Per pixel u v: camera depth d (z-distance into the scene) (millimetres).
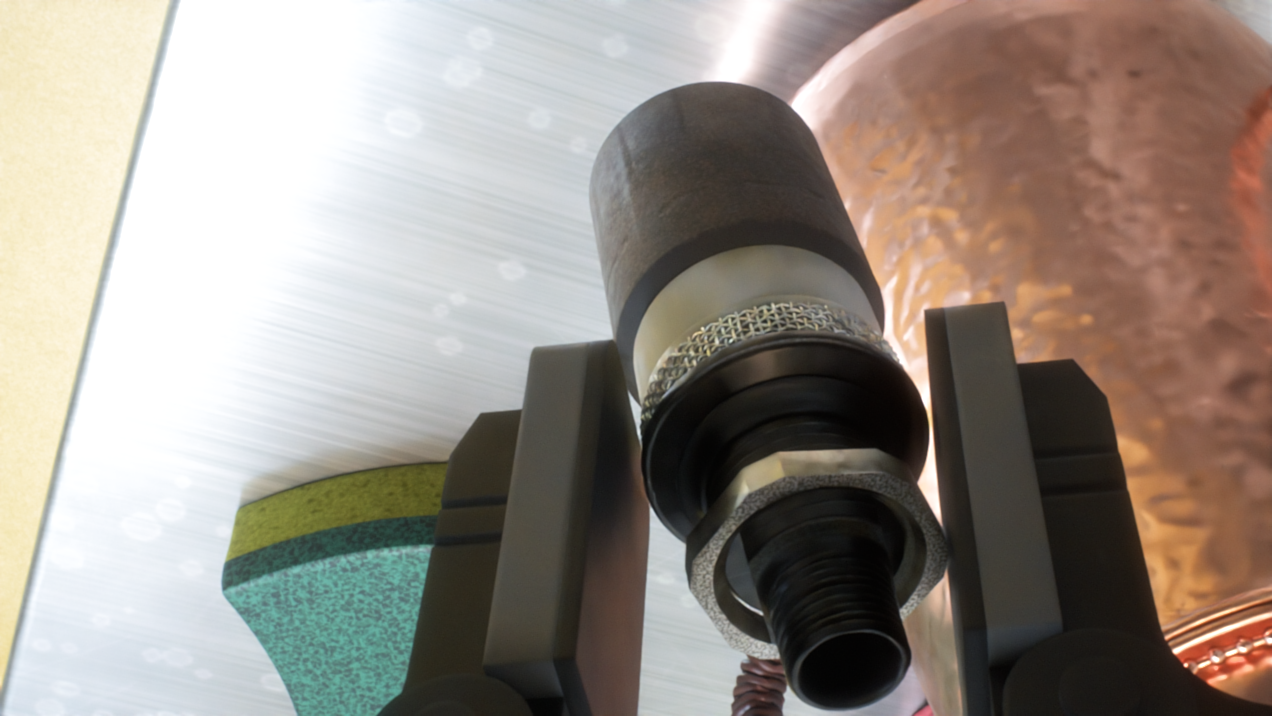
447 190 329
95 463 362
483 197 330
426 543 346
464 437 141
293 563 347
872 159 280
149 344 345
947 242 261
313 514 358
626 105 321
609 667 127
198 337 345
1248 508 207
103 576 380
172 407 354
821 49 316
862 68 290
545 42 312
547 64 314
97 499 367
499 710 111
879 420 141
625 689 133
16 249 1015
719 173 160
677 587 394
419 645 124
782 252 151
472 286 342
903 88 282
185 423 357
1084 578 118
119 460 361
